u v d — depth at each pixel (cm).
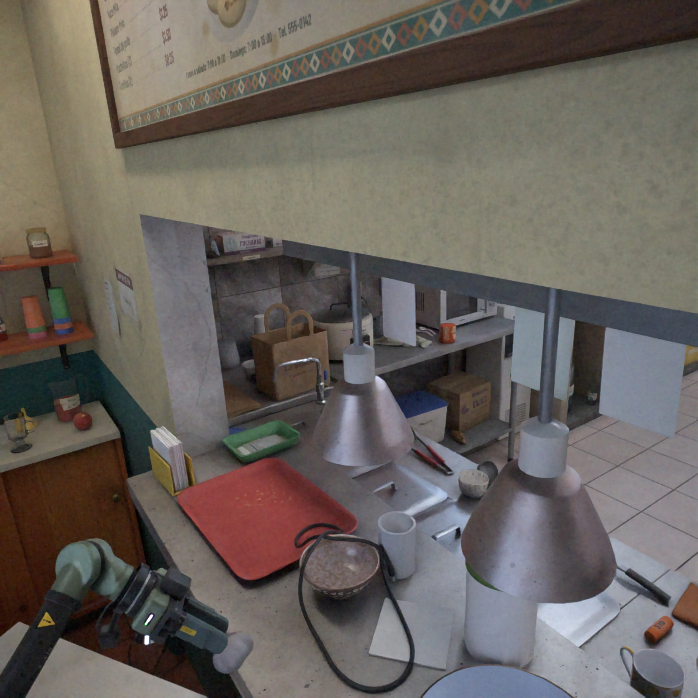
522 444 57.4
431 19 44.9
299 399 237.6
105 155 148.5
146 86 106.8
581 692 82.8
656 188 33.8
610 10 32.2
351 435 81.3
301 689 85.7
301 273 300.2
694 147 31.6
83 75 148.9
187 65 88.1
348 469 181.9
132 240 144.8
